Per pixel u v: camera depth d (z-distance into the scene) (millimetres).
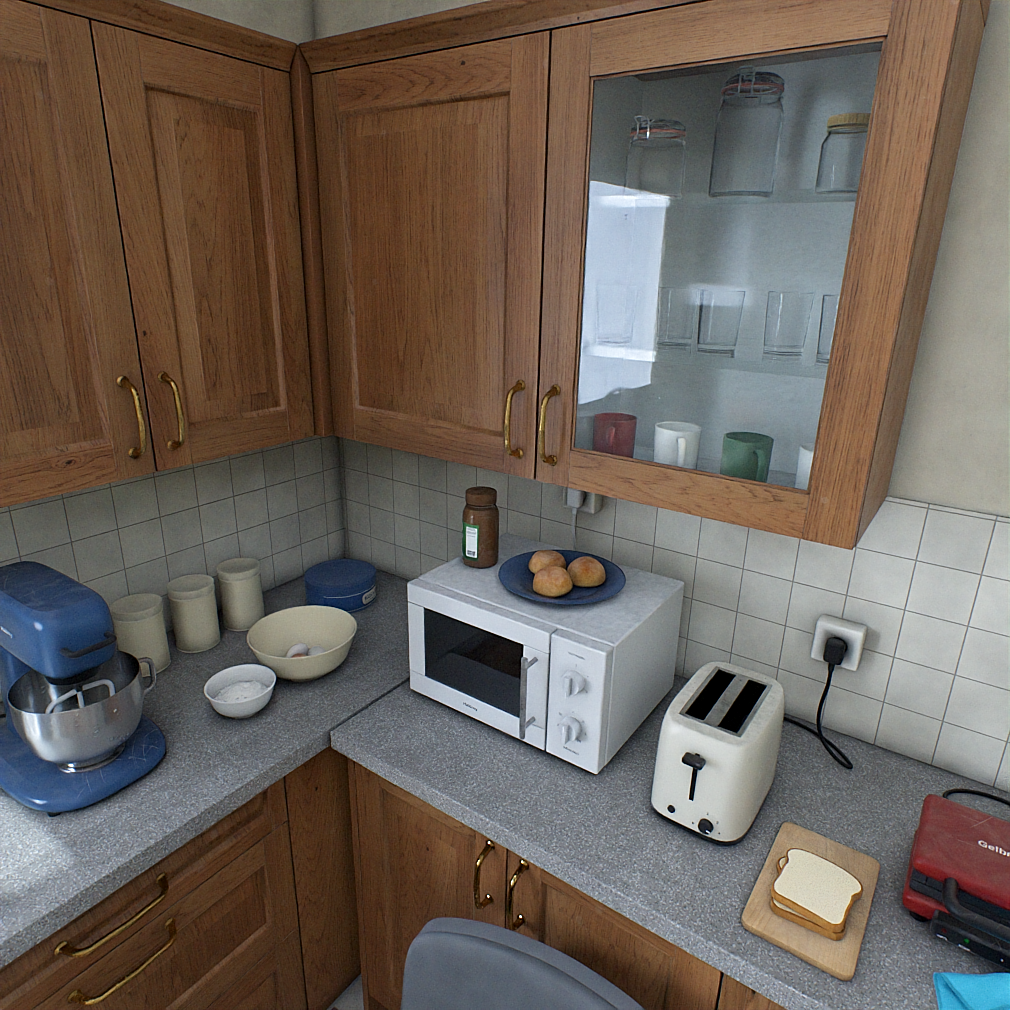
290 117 1385
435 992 1117
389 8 1616
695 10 954
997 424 1152
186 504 1727
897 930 1008
